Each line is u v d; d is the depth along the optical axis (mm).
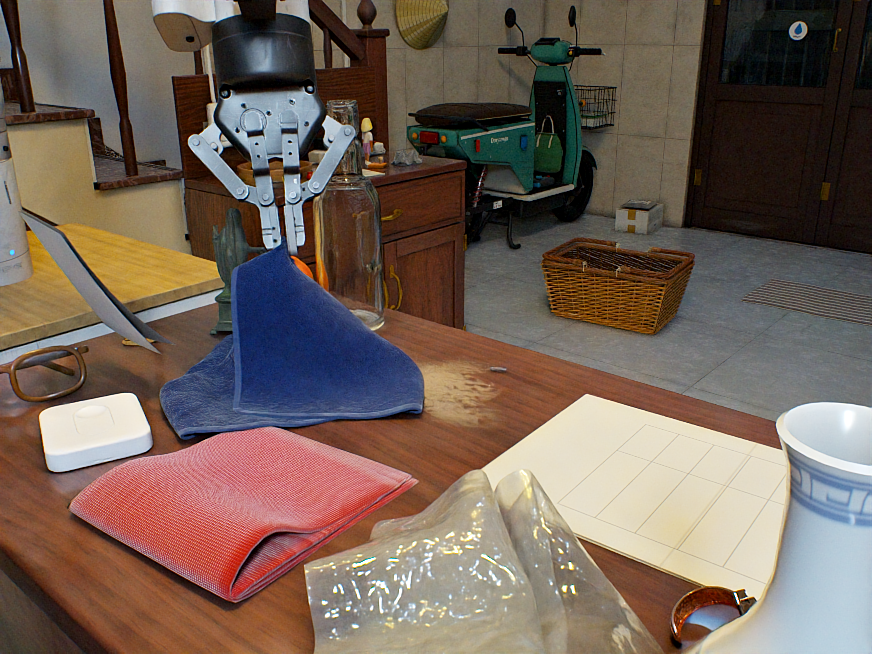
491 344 729
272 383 611
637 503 480
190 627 384
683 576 415
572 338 2936
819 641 214
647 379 2586
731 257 3972
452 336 749
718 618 387
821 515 205
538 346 2863
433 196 2360
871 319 3096
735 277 3650
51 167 1908
